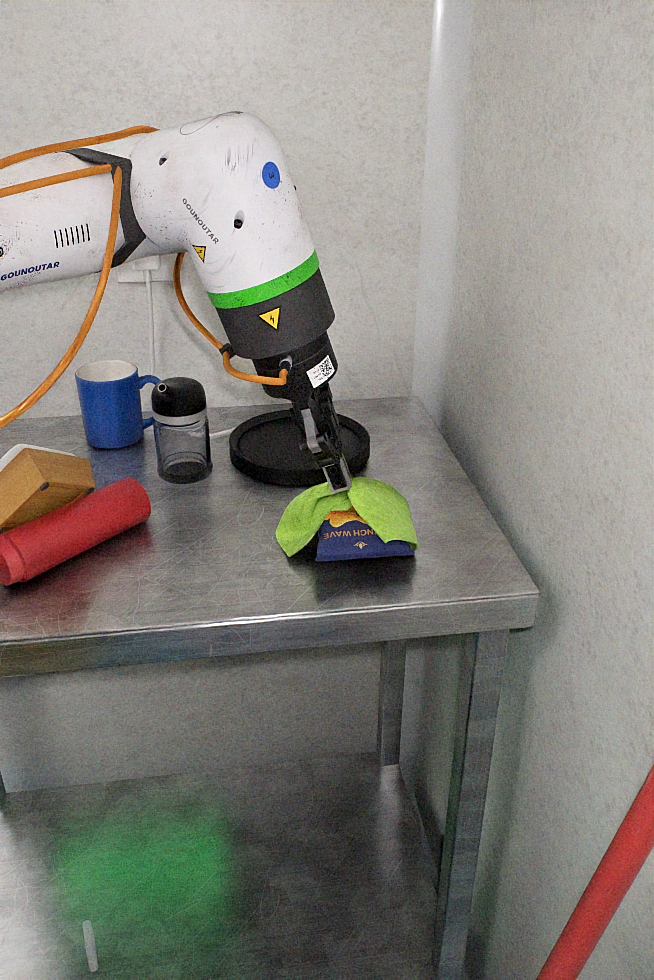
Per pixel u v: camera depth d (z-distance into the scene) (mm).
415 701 1582
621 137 686
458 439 1203
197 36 1019
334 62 1055
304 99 1071
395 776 1512
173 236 715
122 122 1053
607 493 755
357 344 1242
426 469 1048
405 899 1300
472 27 1022
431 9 1042
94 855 1368
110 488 896
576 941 593
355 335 1235
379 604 806
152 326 1162
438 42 1060
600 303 743
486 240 1026
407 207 1156
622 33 673
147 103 1047
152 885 1321
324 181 1123
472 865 1069
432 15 1046
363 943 1238
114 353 1195
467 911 1115
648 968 741
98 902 1295
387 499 884
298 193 1126
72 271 722
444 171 1130
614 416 732
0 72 1007
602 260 734
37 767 1551
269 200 675
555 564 884
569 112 777
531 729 990
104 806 1453
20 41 995
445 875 1094
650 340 664
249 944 1236
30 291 1136
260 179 665
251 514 952
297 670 1530
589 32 728
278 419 1145
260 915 1277
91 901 1296
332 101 1077
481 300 1060
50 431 1143
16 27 988
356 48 1051
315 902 1296
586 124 745
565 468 842
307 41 1039
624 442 717
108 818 1431
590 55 729
